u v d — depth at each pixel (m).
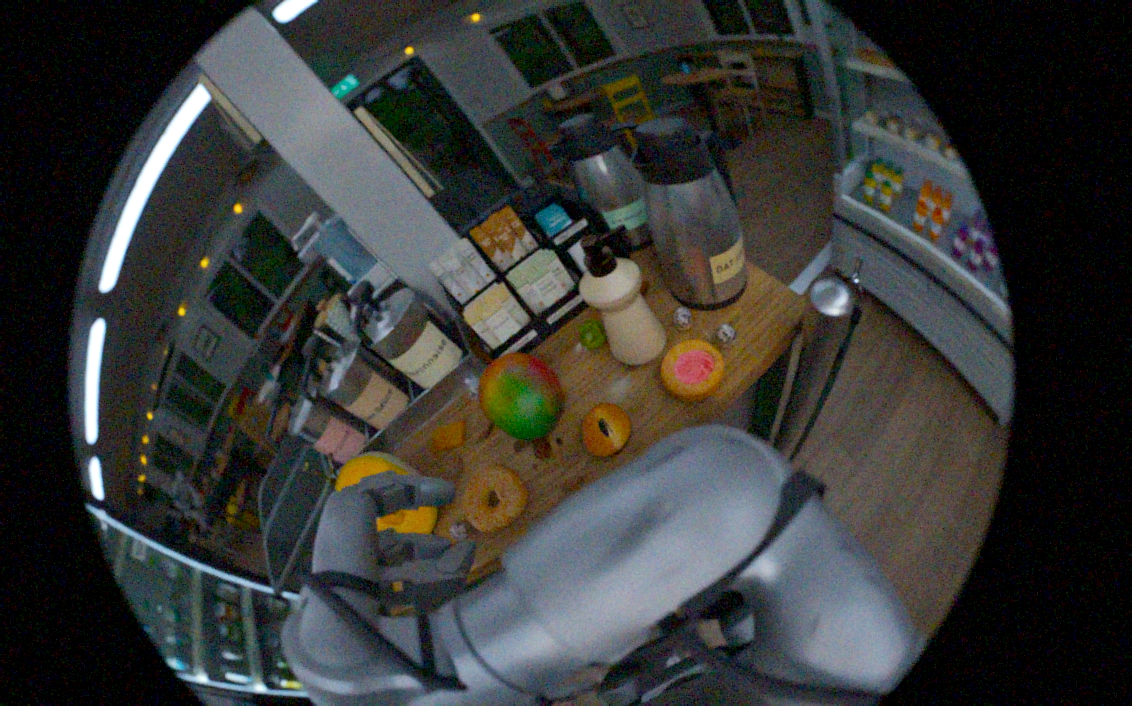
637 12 2.006
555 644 0.085
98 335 0.587
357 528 0.156
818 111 1.733
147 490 2.626
